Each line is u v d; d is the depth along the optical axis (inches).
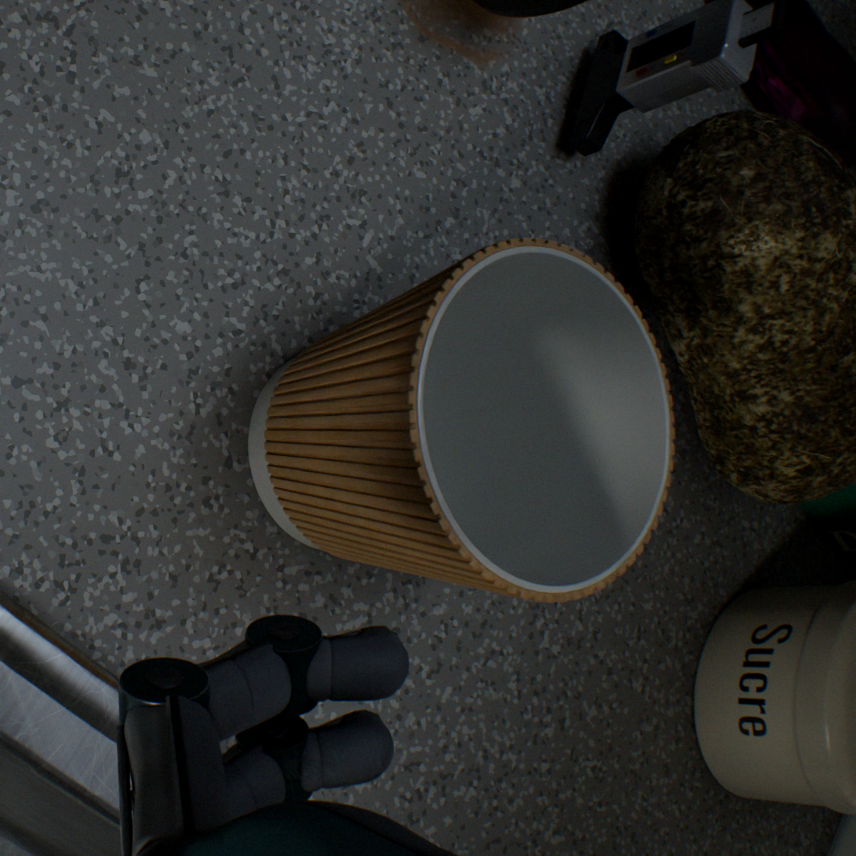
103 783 15.30
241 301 17.65
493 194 20.17
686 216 19.13
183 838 7.08
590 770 18.94
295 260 18.19
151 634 16.09
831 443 18.67
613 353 15.45
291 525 16.83
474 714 18.12
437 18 20.37
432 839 17.39
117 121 17.31
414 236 19.26
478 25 20.76
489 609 18.59
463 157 20.02
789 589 20.37
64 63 17.11
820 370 18.53
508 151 20.51
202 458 16.91
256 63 18.55
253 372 17.52
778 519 22.03
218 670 8.98
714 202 18.79
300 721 9.58
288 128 18.58
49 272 16.43
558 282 15.18
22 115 16.68
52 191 16.67
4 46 16.76
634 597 19.99
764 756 18.82
